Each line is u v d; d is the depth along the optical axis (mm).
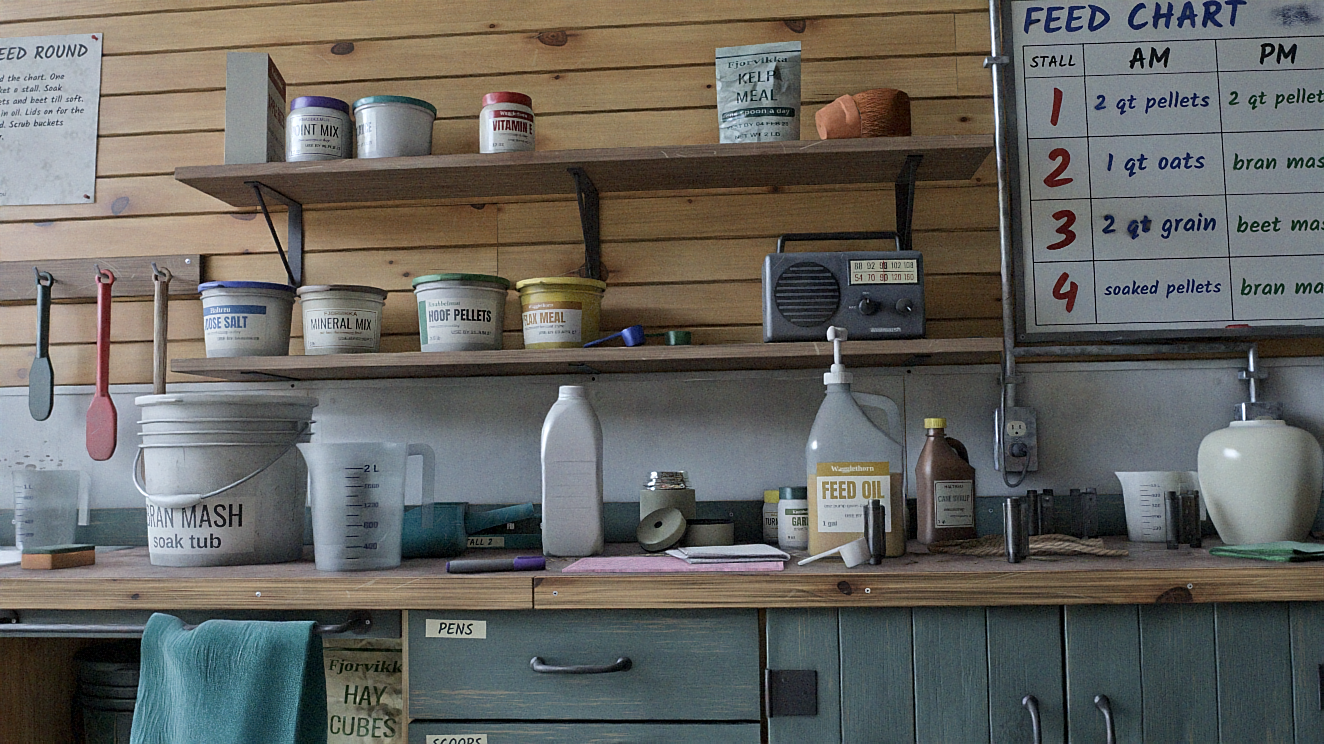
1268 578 1450
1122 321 2084
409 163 1986
